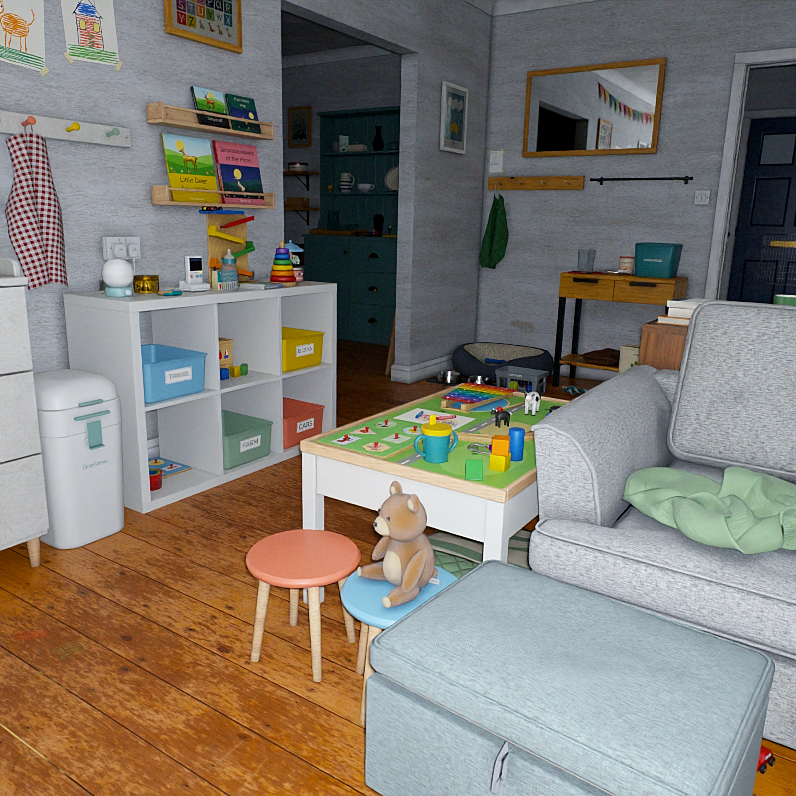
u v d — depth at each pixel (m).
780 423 1.740
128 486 2.569
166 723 1.497
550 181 4.861
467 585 1.314
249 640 1.800
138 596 1.995
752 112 6.171
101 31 2.559
